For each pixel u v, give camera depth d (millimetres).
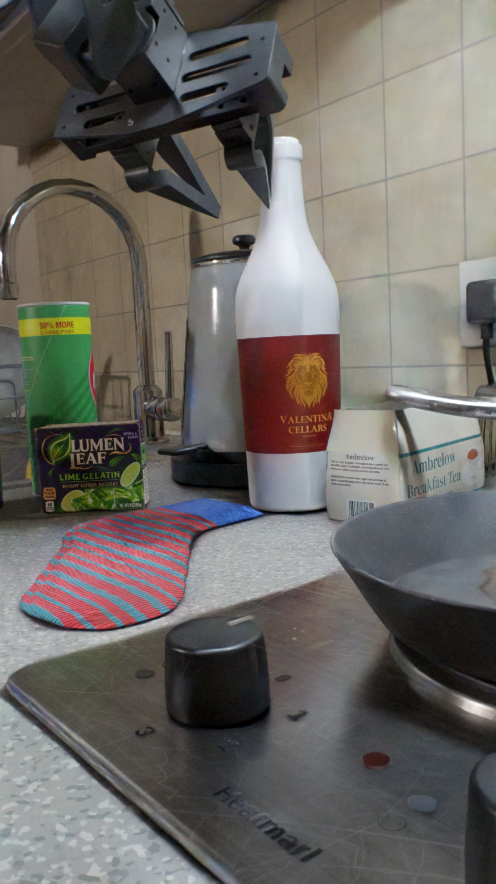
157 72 426
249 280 578
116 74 397
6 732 264
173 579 415
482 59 714
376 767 217
